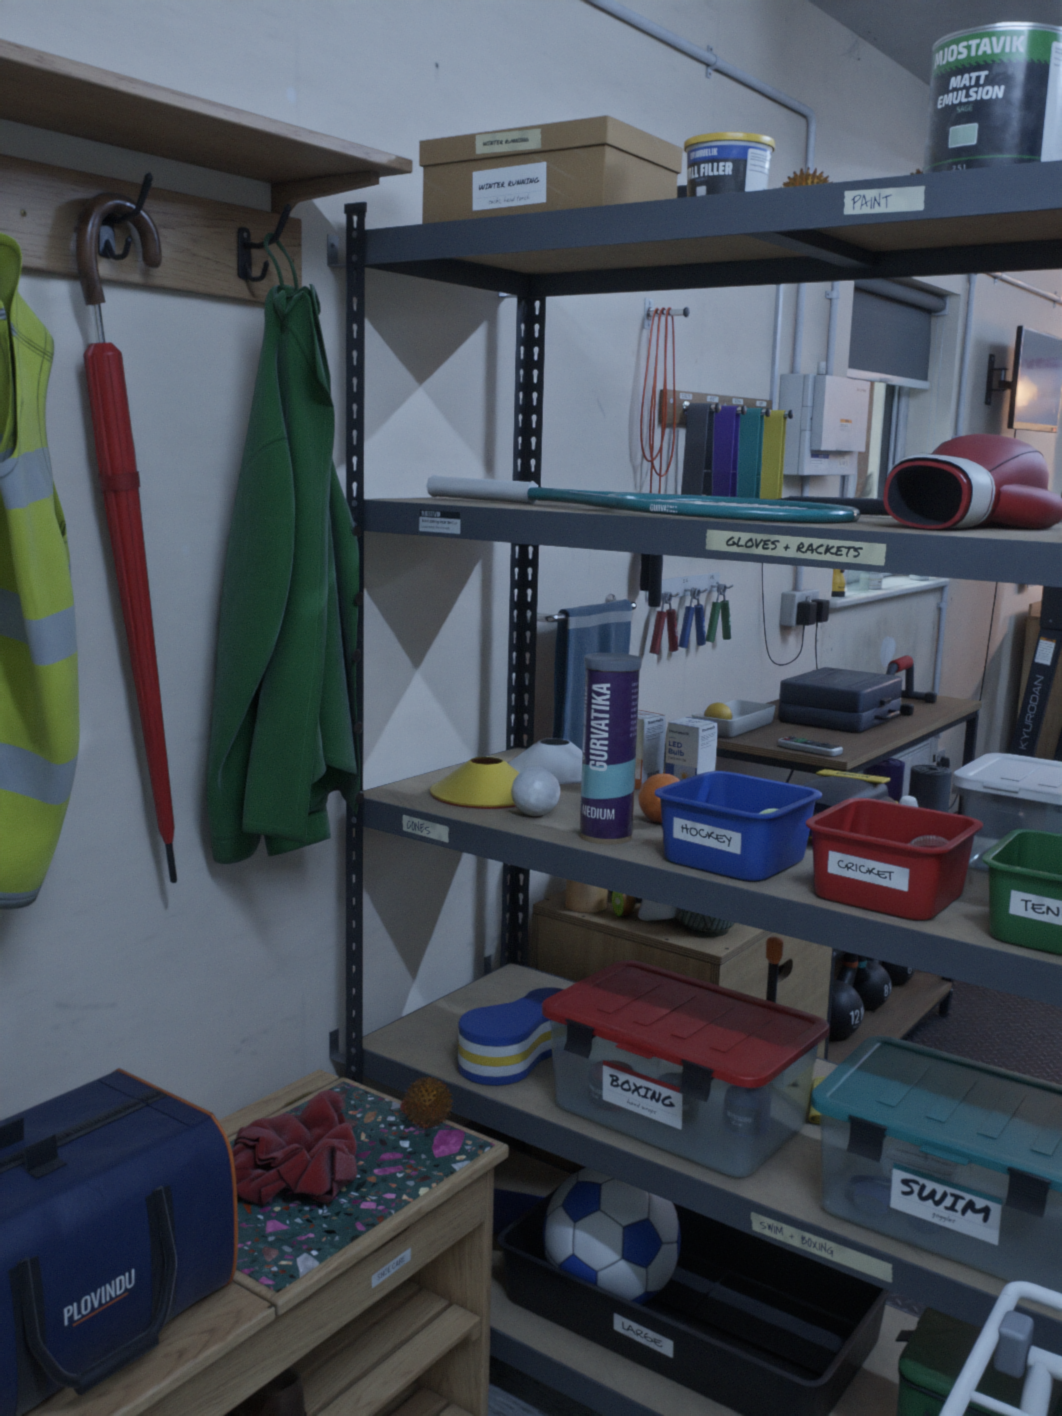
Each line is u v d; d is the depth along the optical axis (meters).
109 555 1.661
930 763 4.160
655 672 2.843
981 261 1.776
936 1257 1.580
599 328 2.488
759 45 2.840
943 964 1.488
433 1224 1.757
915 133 3.616
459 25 2.056
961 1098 1.640
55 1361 1.281
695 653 2.981
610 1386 1.883
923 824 1.665
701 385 2.836
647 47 2.491
